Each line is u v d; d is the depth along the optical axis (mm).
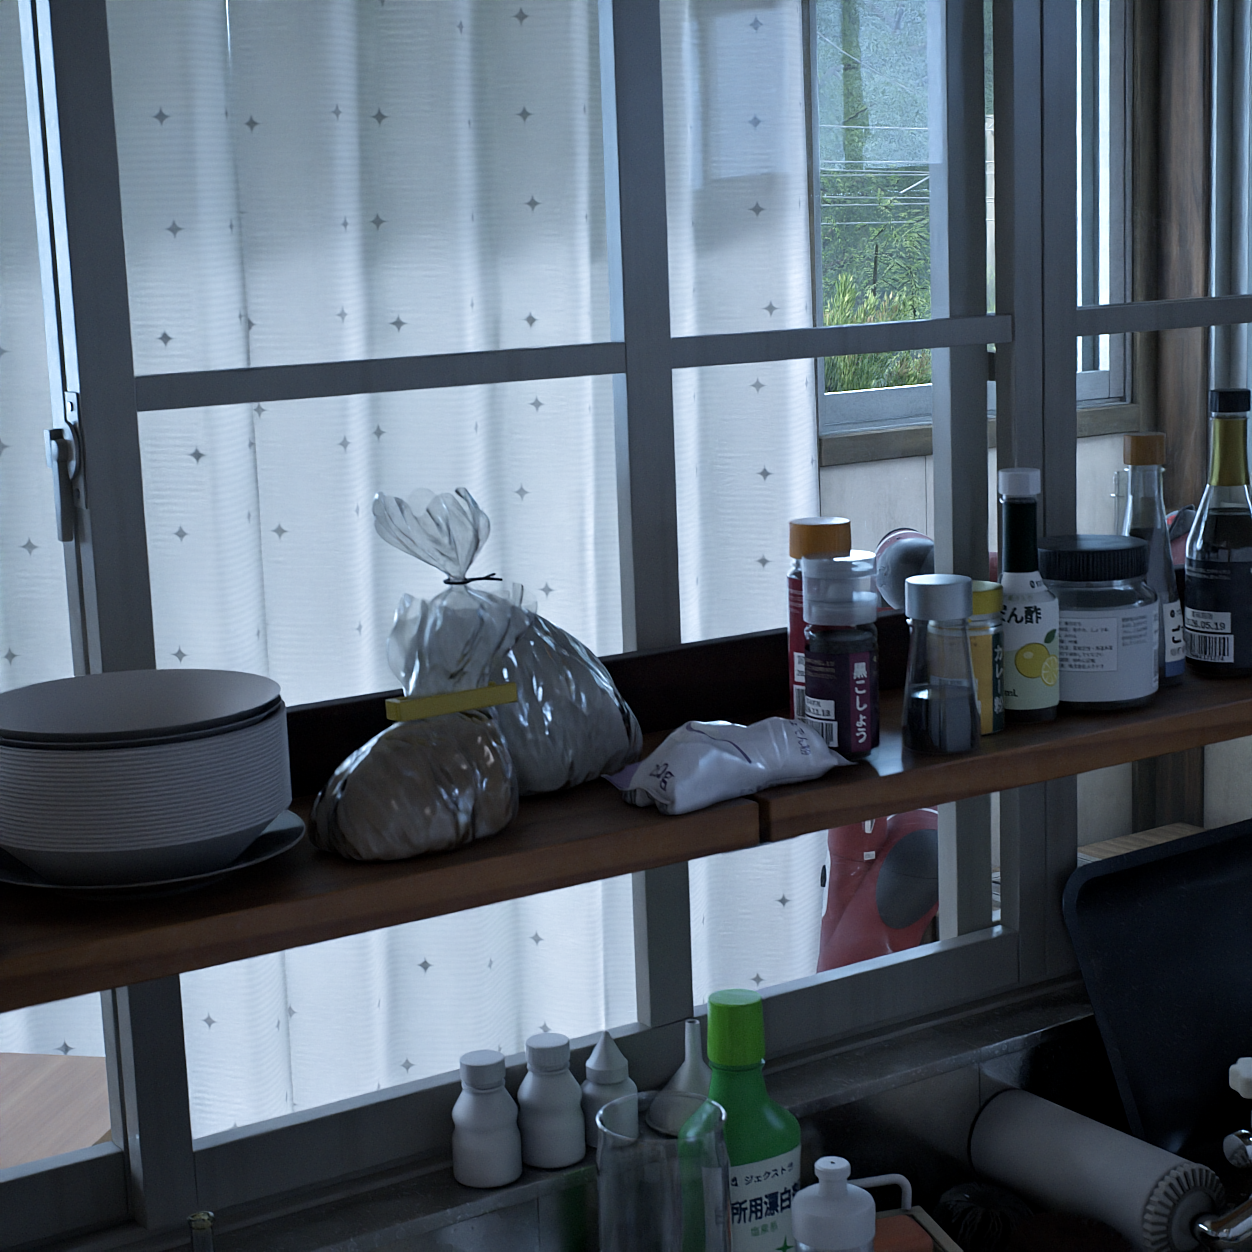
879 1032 1914
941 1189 1882
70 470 1474
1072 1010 1964
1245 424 1786
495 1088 1642
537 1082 1672
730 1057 1606
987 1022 1943
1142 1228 1733
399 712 1387
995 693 1634
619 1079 1703
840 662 1547
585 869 1407
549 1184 1659
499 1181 1644
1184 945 2018
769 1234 1624
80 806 1263
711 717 1722
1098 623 1675
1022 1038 1910
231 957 1281
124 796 1262
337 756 1550
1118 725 1654
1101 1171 1775
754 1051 1609
